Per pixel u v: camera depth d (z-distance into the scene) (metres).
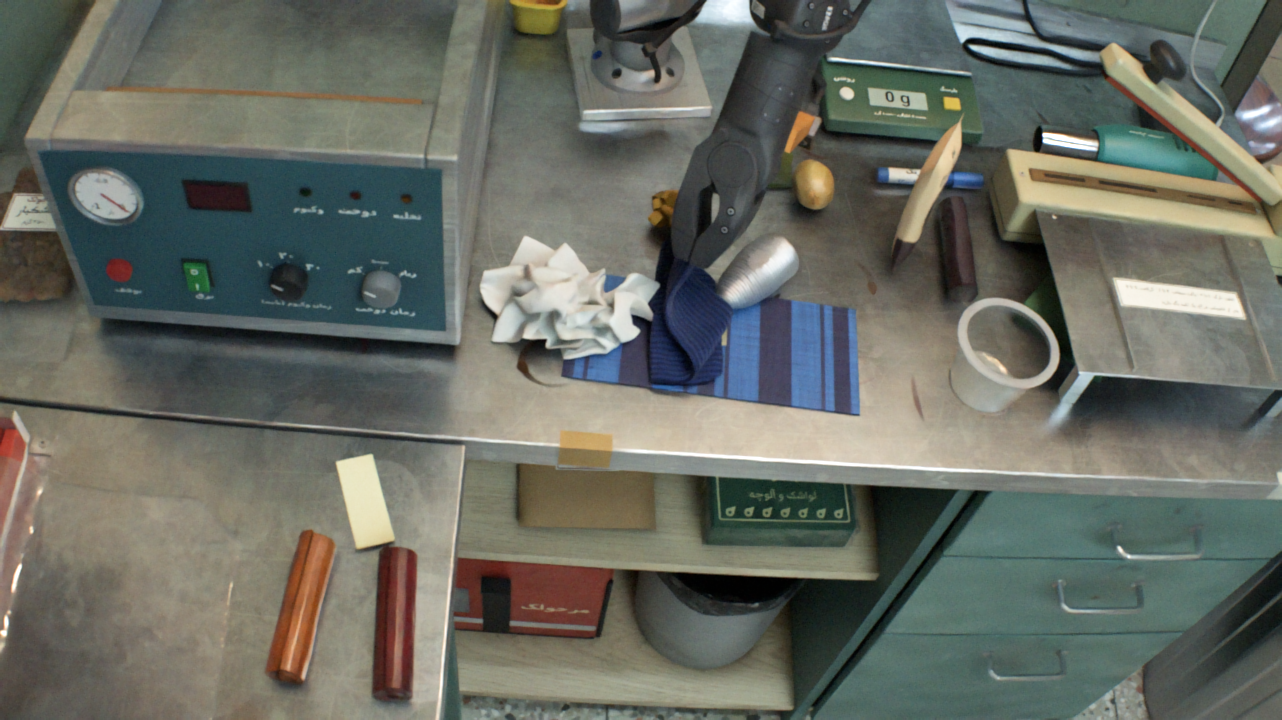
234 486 0.928
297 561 0.868
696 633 1.583
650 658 1.717
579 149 1.208
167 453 0.937
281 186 0.854
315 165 0.836
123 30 0.934
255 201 0.867
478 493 1.346
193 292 0.960
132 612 0.848
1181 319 1.085
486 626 1.677
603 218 1.154
